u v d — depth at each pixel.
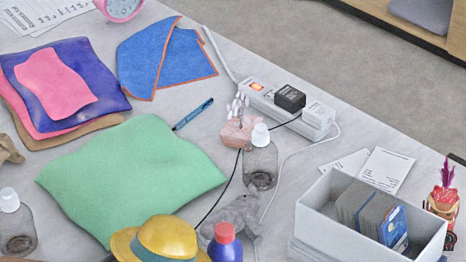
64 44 1.966
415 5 3.490
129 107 1.873
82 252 1.602
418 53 3.534
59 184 1.663
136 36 2.037
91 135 1.829
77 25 2.110
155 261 1.335
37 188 1.719
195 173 1.671
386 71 3.452
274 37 3.617
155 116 1.772
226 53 2.028
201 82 1.952
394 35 3.623
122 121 1.853
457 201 1.543
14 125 1.852
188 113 1.877
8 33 2.088
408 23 3.494
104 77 1.907
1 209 1.542
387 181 1.721
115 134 1.737
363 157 1.775
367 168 1.746
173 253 1.336
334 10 3.754
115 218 1.590
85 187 1.625
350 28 3.660
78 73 1.903
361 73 3.444
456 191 1.550
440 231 1.446
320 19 3.707
